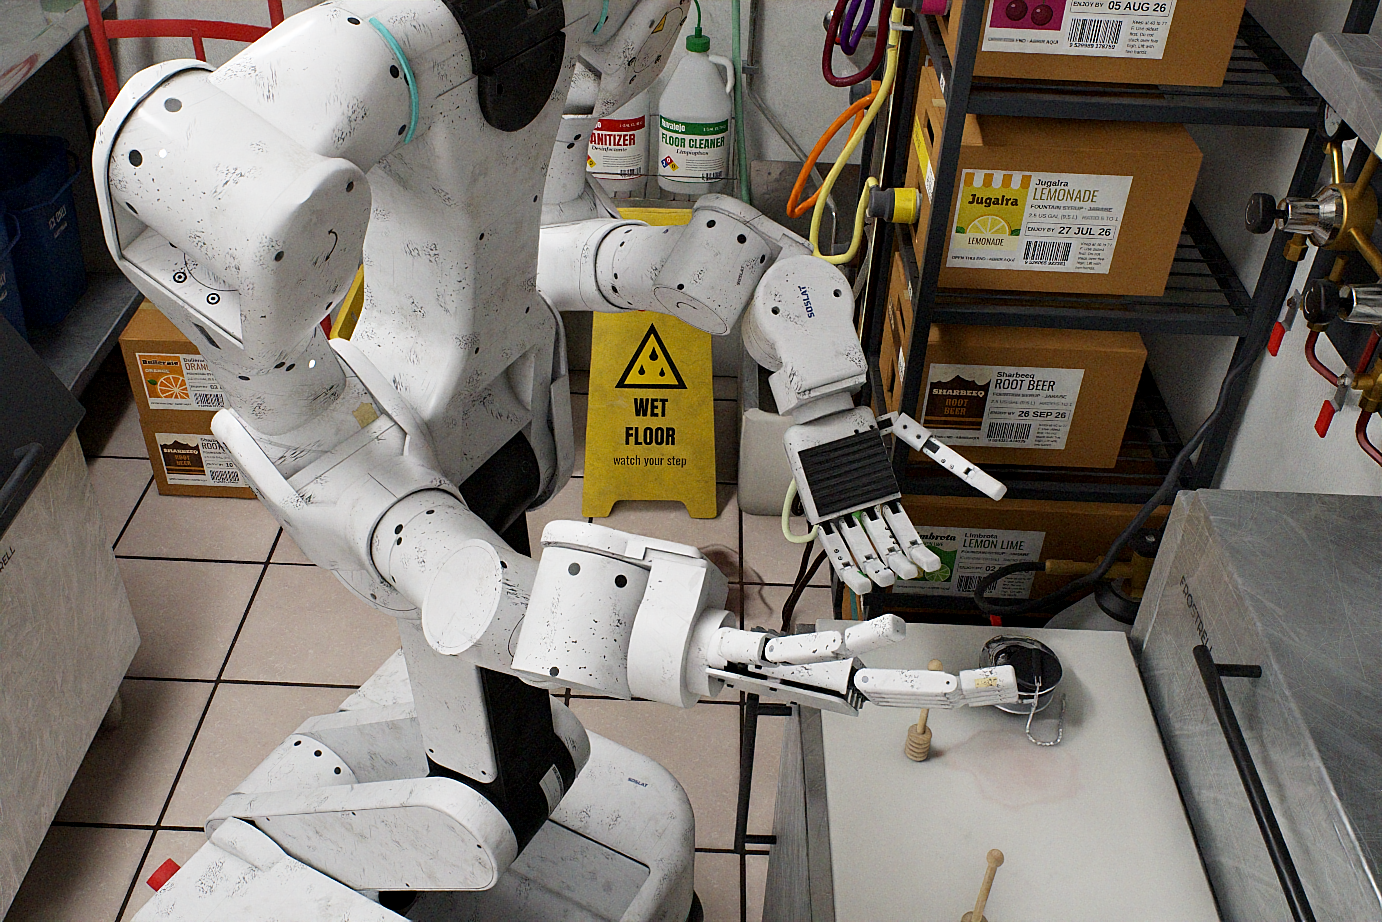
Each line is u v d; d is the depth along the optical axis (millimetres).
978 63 1474
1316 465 1495
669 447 2656
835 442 1100
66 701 1934
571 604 783
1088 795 1101
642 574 799
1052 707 1177
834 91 2713
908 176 1791
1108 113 1448
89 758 2185
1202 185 1871
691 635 771
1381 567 1034
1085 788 1107
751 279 1107
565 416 1251
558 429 1245
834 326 1074
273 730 2246
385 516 932
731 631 726
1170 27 1443
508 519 1234
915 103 1877
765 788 2187
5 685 1758
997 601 1895
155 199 787
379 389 1022
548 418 1287
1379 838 828
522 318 1122
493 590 826
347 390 1019
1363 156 1402
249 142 781
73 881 2000
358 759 1735
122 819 2092
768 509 2730
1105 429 1768
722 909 2004
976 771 1117
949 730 1152
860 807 1083
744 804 1343
